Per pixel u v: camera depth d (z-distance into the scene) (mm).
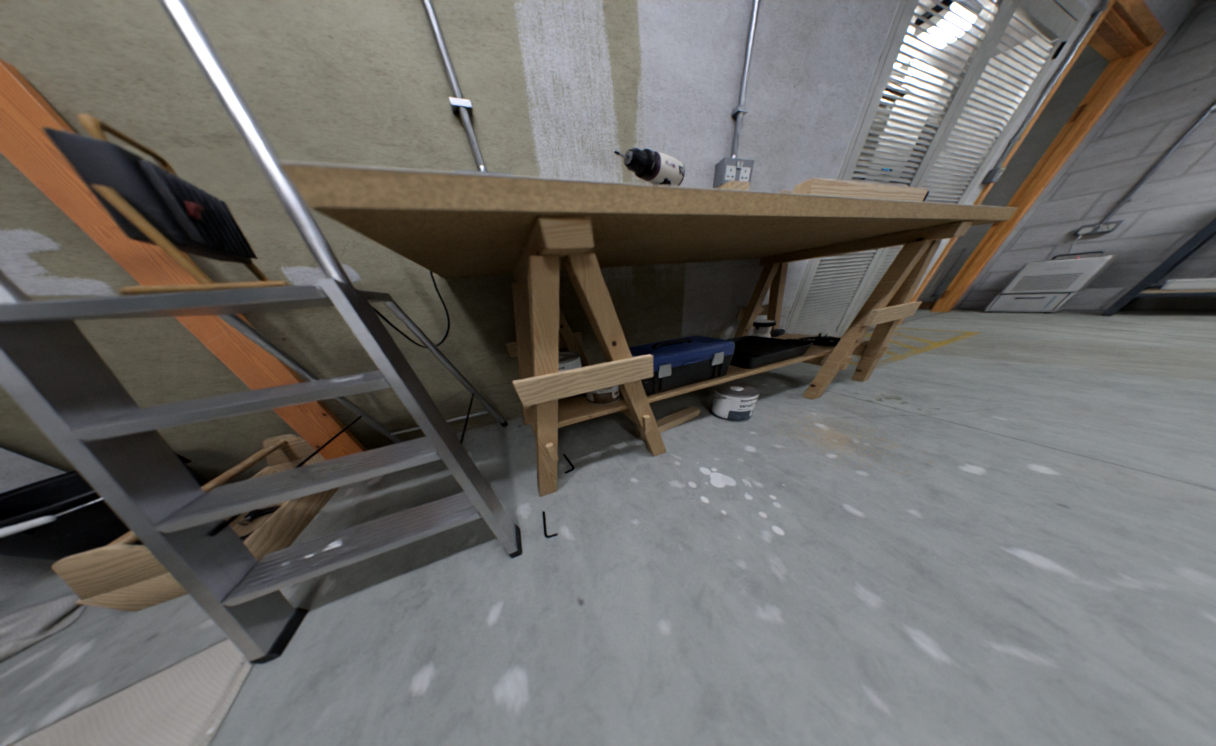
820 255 909
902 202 484
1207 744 238
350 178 205
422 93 529
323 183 201
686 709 288
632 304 1004
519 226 311
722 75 715
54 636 425
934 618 341
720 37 668
